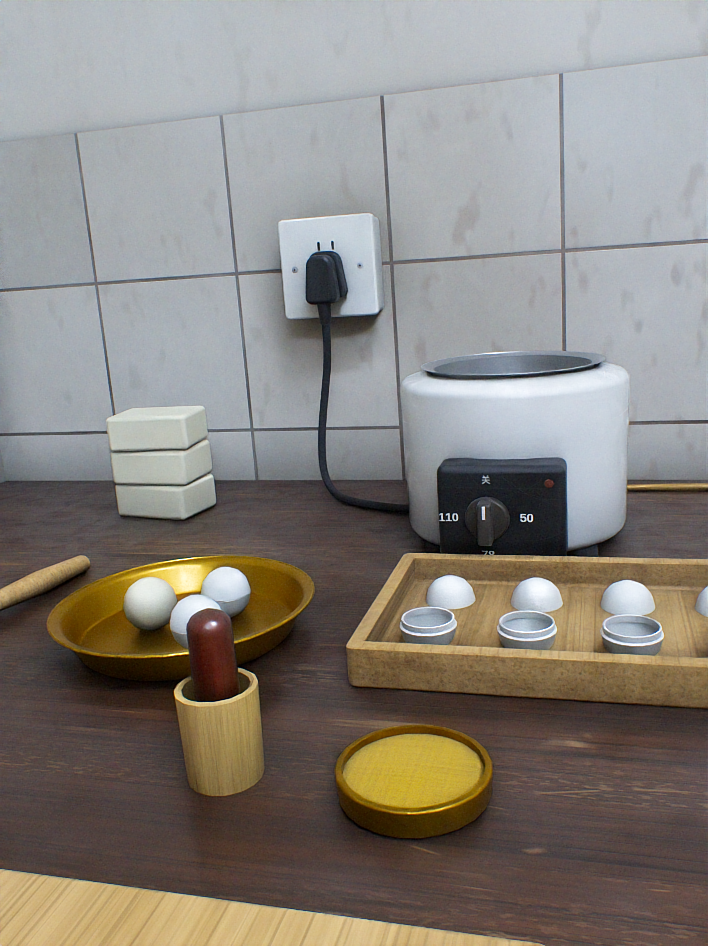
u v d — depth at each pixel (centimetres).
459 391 56.0
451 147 74.8
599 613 48.3
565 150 72.5
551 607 49.1
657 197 71.6
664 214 71.8
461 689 41.6
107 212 84.5
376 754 35.5
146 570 56.2
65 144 83.9
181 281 84.2
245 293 82.9
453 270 77.3
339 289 75.8
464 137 74.3
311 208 79.2
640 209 72.2
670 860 29.6
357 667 42.8
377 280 76.5
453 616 44.8
